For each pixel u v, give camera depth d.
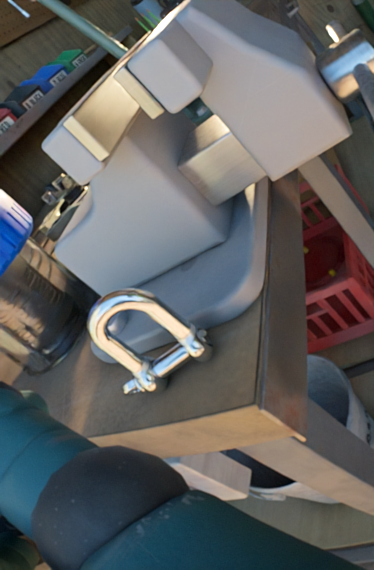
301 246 0.272
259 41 0.189
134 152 0.219
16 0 1.269
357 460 0.255
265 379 0.169
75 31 1.487
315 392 0.779
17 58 1.169
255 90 0.189
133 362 0.196
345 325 0.925
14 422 0.053
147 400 0.207
